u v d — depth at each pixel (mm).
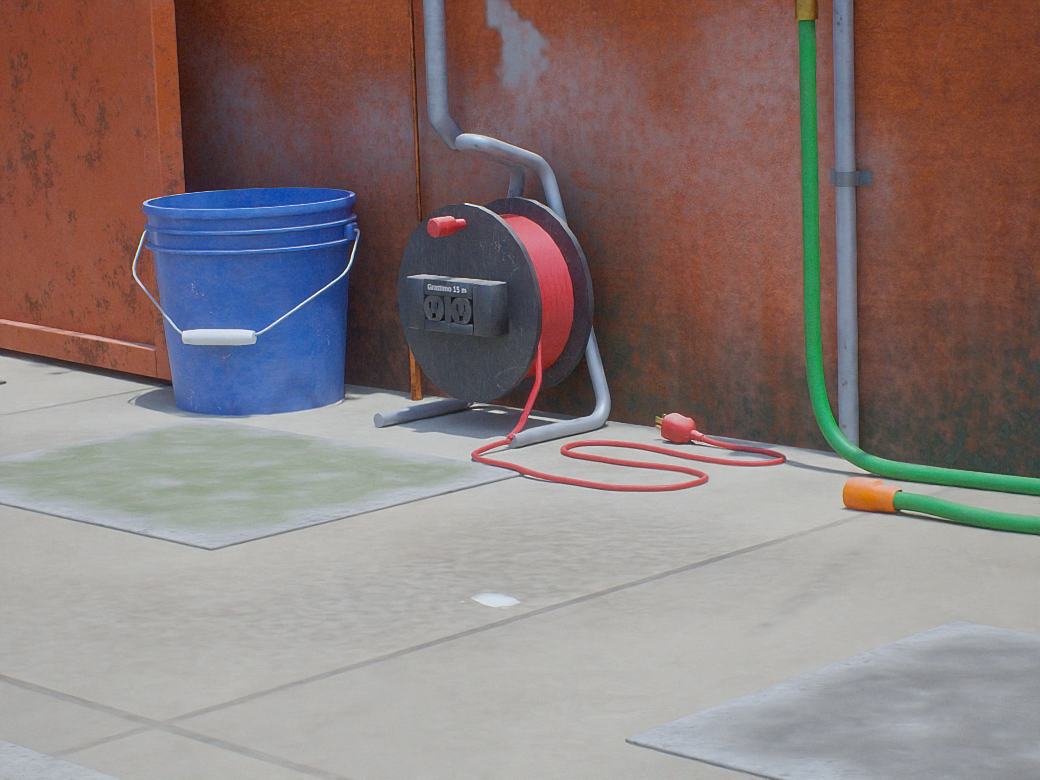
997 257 2622
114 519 2583
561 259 2963
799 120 2774
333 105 3295
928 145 2661
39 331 3596
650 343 2972
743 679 1968
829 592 2217
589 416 2977
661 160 2920
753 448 2818
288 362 3148
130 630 2174
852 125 2707
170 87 3300
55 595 2301
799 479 2677
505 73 3071
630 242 2972
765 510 2539
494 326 2911
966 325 2661
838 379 2761
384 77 3221
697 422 2939
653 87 2912
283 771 1787
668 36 2885
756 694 1915
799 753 1770
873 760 1747
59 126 3513
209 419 3115
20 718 1934
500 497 2641
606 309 3013
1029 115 2570
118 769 1805
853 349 2746
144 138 3321
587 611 2183
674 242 2924
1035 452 2624
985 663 1969
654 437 2927
